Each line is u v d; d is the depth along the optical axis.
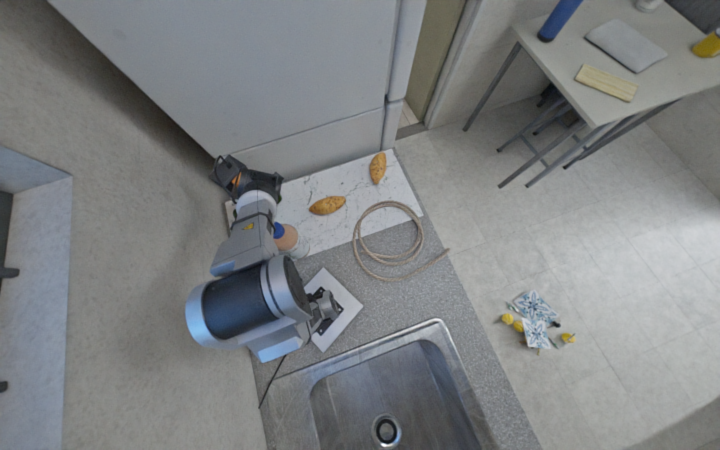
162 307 0.384
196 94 0.419
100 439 0.250
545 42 1.127
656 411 1.255
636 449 1.208
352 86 0.519
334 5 0.366
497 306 1.445
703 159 1.616
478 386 0.554
